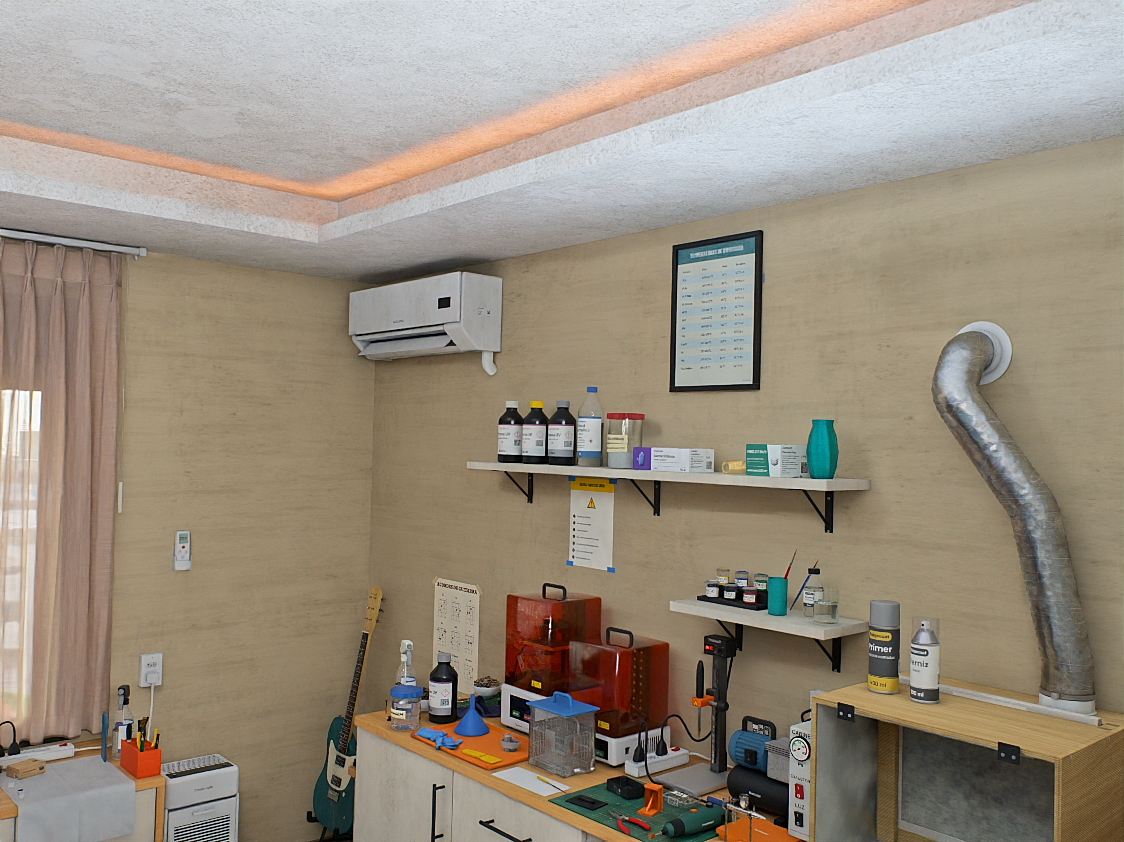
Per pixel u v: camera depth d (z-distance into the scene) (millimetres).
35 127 2870
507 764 2768
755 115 2036
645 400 3115
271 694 4046
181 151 3079
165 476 3763
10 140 2972
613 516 3206
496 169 2963
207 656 3870
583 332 3344
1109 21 1543
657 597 3048
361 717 3213
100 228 3310
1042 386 2196
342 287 4264
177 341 3793
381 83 2445
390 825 3064
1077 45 1637
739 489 2823
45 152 3036
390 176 3314
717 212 2871
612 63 2280
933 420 2387
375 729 3130
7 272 3360
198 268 3848
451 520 3889
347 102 2590
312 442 4169
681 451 2789
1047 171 2204
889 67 1808
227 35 2173
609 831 2328
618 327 3217
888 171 2405
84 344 3478
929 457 2392
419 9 2018
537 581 3482
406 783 3004
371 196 3515
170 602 3775
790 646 2675
